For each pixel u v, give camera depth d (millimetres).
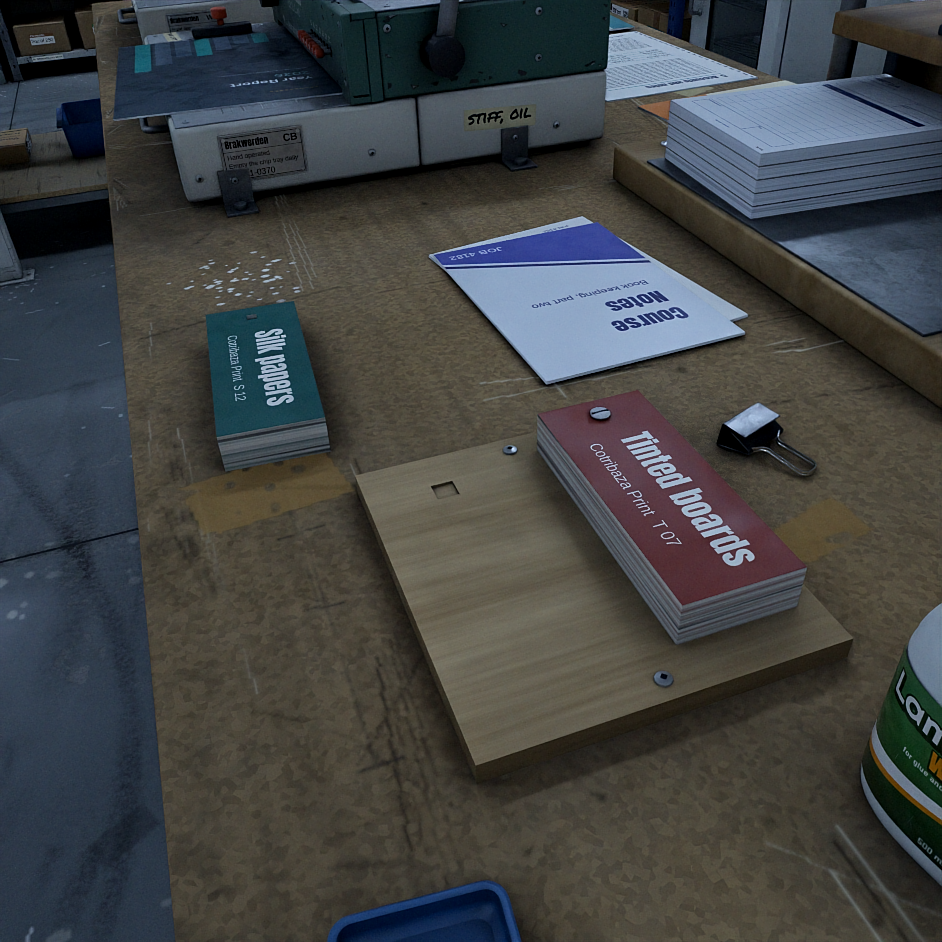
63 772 1333
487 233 755
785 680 375
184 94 853
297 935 298
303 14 924
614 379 566
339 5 796
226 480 497
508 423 531
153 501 485
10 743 1377
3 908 1172
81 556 1711
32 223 3068
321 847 323
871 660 381
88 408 2125
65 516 1808
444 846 322
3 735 1389
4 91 4481
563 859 316
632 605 395
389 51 795
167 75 913
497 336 615
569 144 918
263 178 820
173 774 349
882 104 726
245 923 302
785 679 375
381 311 650
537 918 300
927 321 542
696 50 1226
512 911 289
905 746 295
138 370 596
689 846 318
